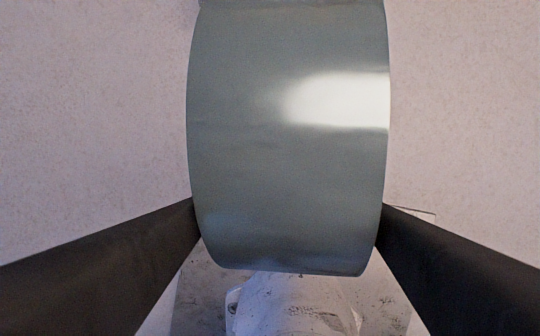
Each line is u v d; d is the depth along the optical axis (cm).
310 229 7.8
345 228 7.6
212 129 7.2
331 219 7.5
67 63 40.7
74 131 41.3
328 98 6.8
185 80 40.7
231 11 7.7
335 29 7.1
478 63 39.9
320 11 7.3
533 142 40.5
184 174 41.4
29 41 40.7
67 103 41.1
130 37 40.4
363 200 7.1
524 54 39.8
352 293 40.5
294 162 7.0
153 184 41.6
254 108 7.0
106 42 40.5
